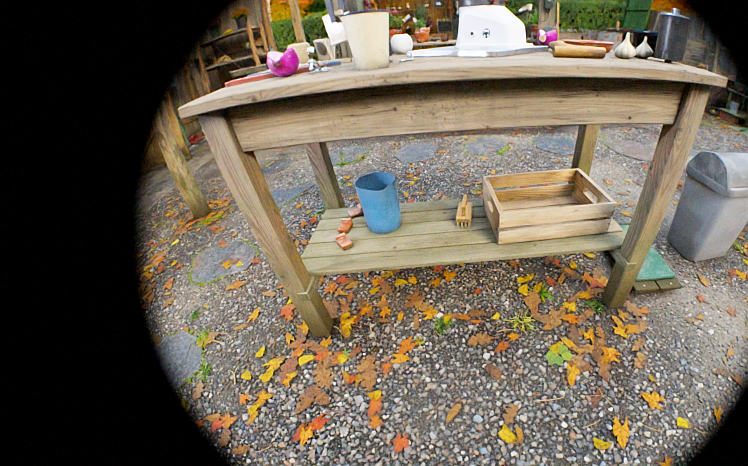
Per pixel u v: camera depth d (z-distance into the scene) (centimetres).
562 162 214.3
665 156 68.9
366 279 122.7
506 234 93.4
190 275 126.5
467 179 197.0
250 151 62.7
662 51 61.4
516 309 106.7
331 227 109.4
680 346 88.8
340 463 67.3
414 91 56.1
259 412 77.1
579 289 112.9
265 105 54.4
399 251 96.0
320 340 98.4
